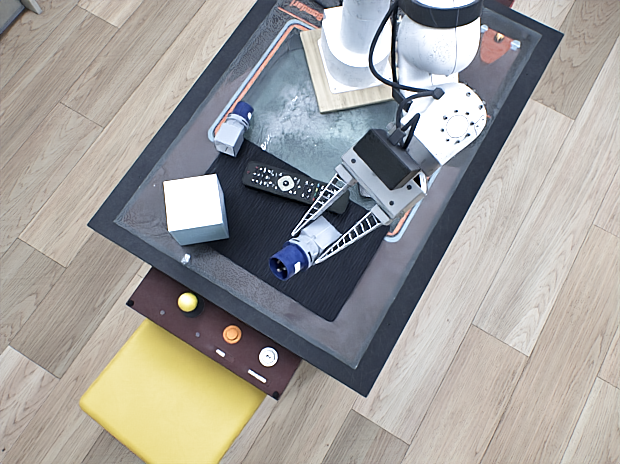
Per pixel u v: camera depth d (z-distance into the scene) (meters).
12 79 1.778
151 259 0.953
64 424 1.471
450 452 1.465
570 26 1.870
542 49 1.091
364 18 0.876
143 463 1.446
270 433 1.472
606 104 1.783
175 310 0.982
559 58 1.833
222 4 1.877
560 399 1.509
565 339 1.558
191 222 0.870
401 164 0.559
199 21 1.855
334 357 0.908
